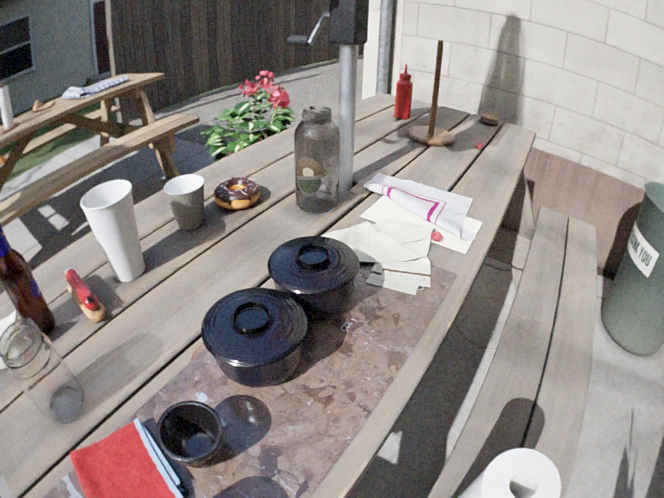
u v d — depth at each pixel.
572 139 1.684
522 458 0.402
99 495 0.273
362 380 0.466
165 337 0.502
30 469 0.279
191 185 0.735
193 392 0.431
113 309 0.535
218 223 0.750
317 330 0.533
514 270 1.525
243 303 0.446
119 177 2.625
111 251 0.542
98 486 0.283
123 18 3.140
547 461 0.392
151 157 2.931
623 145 1.526
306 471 0.360
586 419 1.124
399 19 1.847
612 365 1.321
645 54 1.222
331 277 0.506
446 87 1.933
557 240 1.327
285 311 0.451
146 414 0.393
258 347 0.404
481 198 0.879
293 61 6.029
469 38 1.716
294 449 0.382
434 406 1.230
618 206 1.673
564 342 0.915
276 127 2.137
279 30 5.417
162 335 0.505
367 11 0.671
